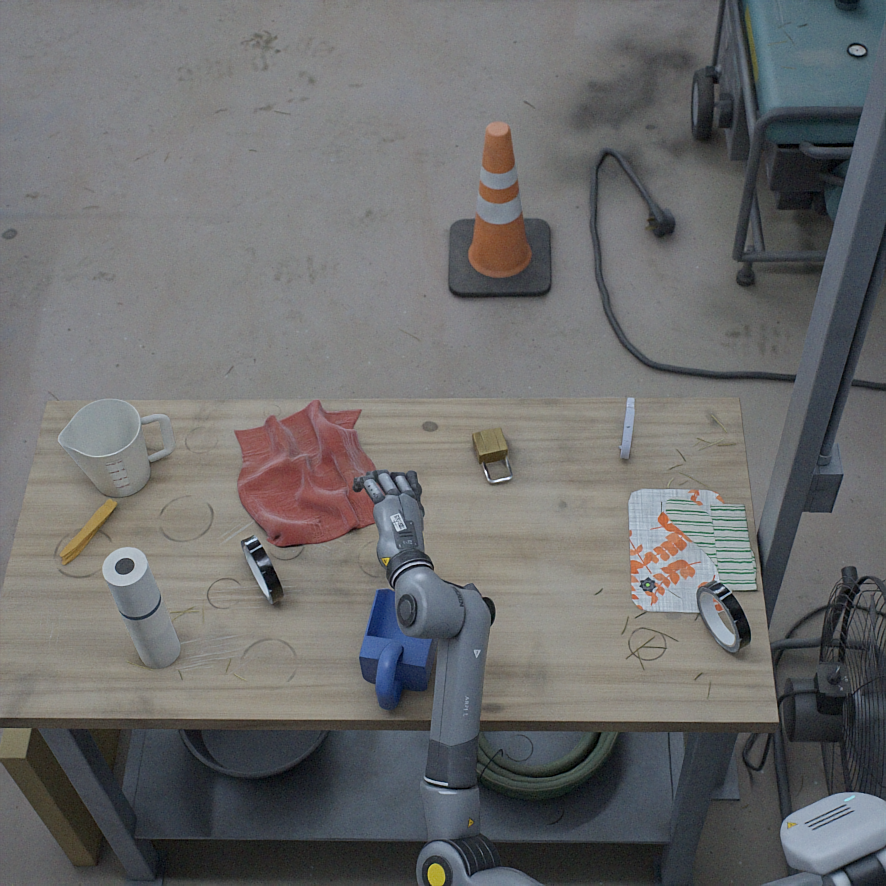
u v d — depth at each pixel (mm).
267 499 2367
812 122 3318
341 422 2456
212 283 3833
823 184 3500
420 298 3771
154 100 4282
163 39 4450
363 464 2401
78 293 3831
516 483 2371
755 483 3382
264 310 3768
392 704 2084
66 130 4218
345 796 2733
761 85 3397
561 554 2286
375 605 2159
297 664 2189
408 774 2754
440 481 2379
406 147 4116
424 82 4280
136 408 2497
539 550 2292
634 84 4237
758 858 2852
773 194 3944
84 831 2810
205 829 2706
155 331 3740
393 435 2440
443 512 2343
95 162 4132
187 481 2400
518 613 2226
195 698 2162
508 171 3540
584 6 4462
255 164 4099
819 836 1538
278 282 3825
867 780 2642
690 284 3761
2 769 3031
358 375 3625
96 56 4414
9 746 2486
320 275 3834
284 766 2684
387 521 1978
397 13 4479
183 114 4239
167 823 2716
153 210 4006
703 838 2881
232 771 2682
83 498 2388
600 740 2736
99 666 2201
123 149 4160
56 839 2781
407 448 2422
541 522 2324
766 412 3504
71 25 4510
